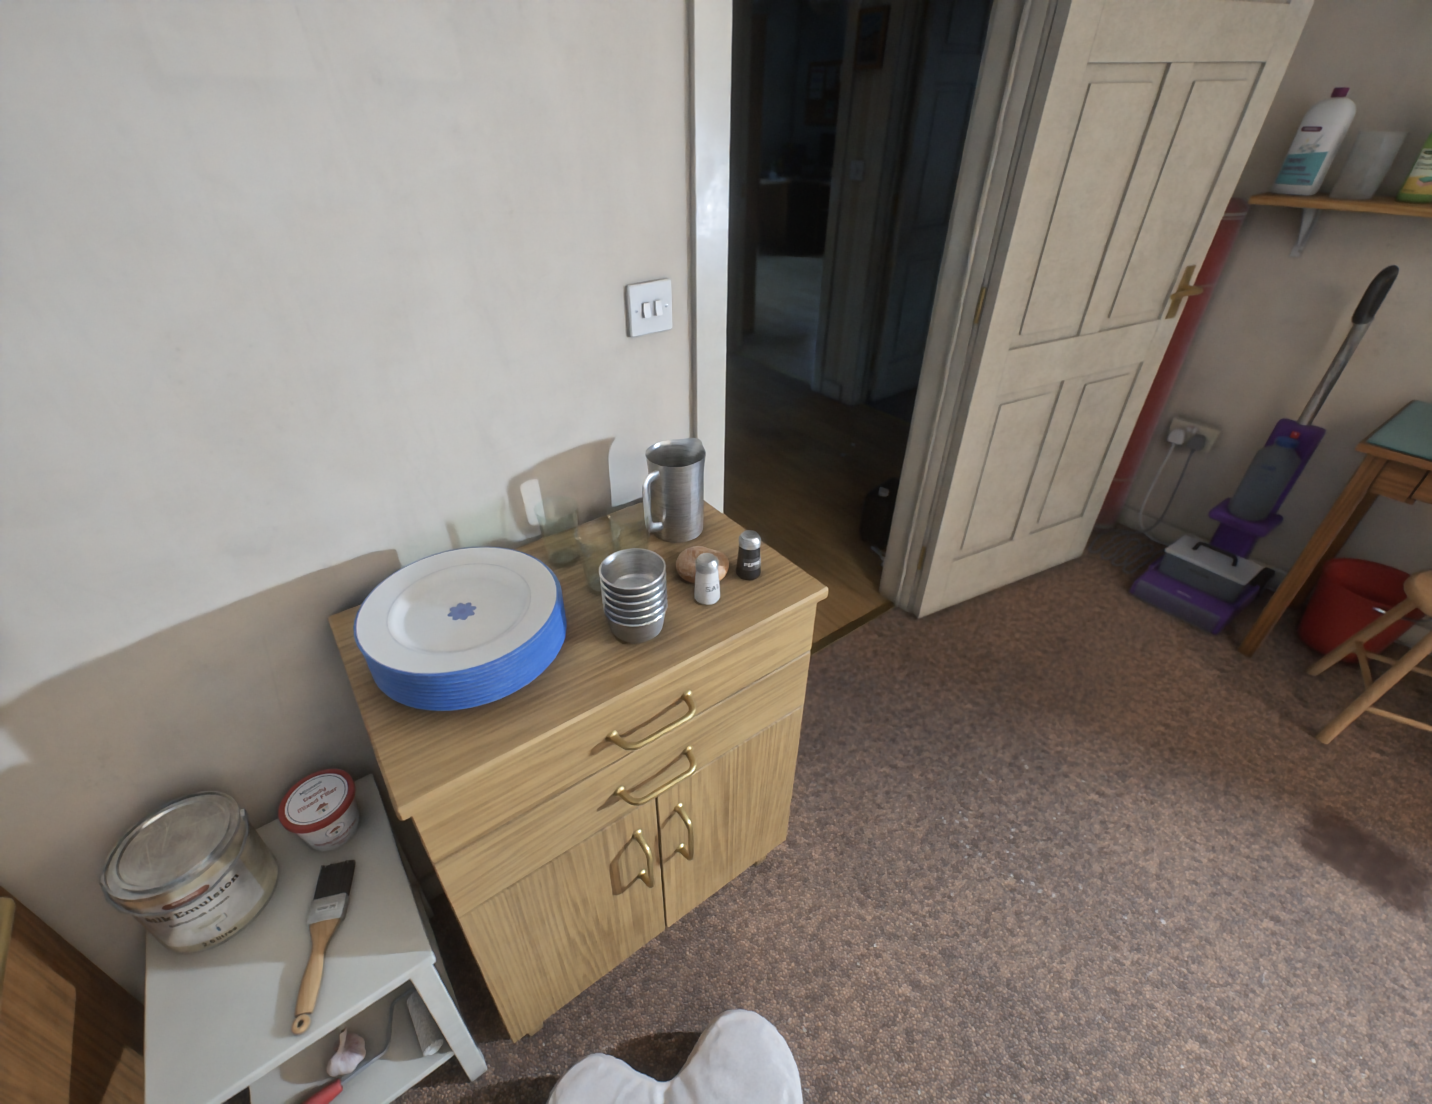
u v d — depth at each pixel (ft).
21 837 2.954
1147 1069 3.906
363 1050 3.548
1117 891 4.761
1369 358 6.423
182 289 2.405
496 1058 3.960
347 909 3.221
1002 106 4.732
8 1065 2.452
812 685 6.467
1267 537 7.576
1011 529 7.198
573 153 2.994
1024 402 6.125
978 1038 4.027
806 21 23.488
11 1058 2.483
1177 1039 4.028
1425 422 5.730
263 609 3.113
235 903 3.069
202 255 2.394
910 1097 3.794
